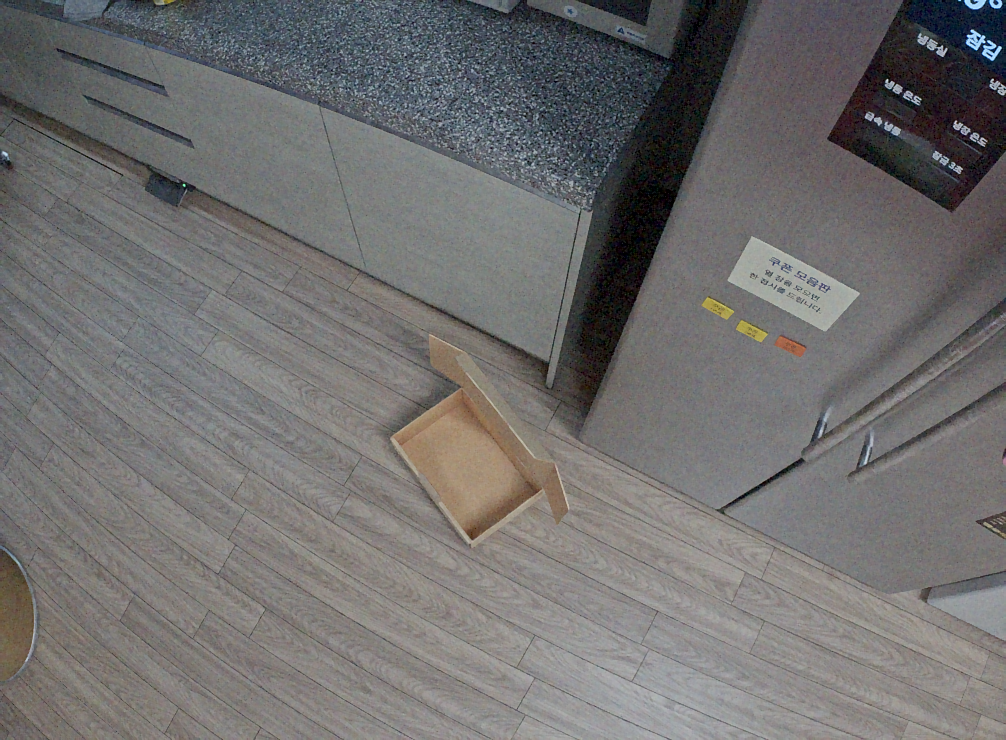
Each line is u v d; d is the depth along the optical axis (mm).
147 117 1522
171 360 1750
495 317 1540
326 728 1418
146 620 1487
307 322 1801
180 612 1502
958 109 441
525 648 1510
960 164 484
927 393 776
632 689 1476
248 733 1400
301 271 1859
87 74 1463
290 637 1498
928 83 440
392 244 1478
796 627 1530
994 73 392
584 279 1320
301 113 1178
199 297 1823
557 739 1428
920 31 406
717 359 994
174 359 1751
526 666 1494
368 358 1768
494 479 1657
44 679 1396
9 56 1613
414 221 1337
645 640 1521
